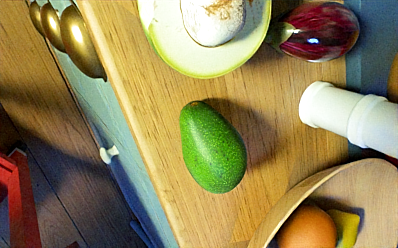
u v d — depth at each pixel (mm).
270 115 362
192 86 299
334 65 391
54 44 576
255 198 394
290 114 379
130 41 258
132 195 930
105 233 1334
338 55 306
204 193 349
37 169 1115
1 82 981
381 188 429
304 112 376
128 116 281
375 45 382
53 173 1148
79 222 1259
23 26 965
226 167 272
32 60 1004
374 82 405
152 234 940
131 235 1404
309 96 370
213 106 319
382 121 301
